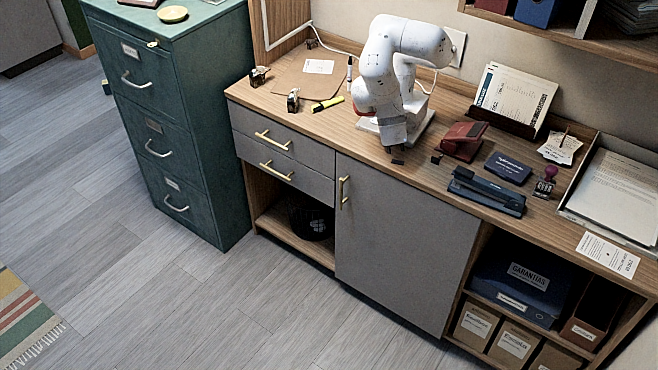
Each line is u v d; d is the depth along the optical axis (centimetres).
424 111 145.7
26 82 303.9
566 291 141.8
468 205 125.6
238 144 176.7
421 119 146.1
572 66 134.2
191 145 168.2
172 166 188.3
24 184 239.1
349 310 190.9
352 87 123.4
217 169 180.7
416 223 142.7
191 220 209.8
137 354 177.1
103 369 172.8
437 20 151.1
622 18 102.8
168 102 160.0
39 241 213.8
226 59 159.7
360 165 142.5
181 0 153.9
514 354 157.6
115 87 177.7
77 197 233.1
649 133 131.9
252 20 156.9
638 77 125.3
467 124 138.9
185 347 179.4
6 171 245.7
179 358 176.3
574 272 146.5
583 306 146.2
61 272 202.3
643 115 130.1
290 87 162.2
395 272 164.6
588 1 94.9
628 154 136.6
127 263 206.0
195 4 151.8
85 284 198.3
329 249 199.9
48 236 215.9
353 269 180.1
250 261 207.3
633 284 108.6
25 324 184.5
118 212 226.4
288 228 207.7
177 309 190.6
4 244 212.4
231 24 154.7
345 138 144.3
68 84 302.0
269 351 178.6
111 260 207.0
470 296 156.2
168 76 150.1
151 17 145.6
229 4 151.7
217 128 170.8
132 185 239.1
